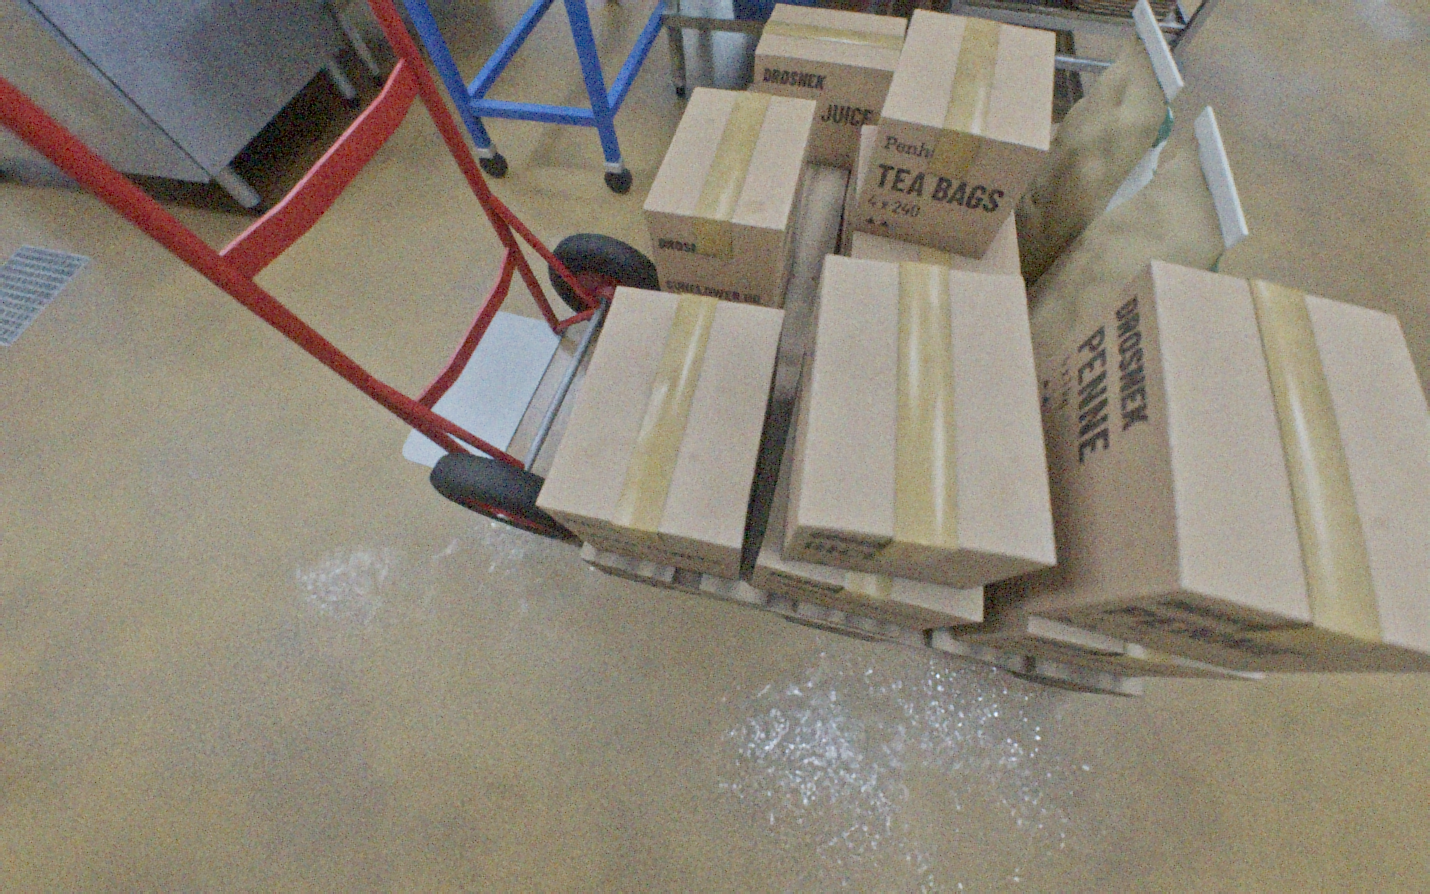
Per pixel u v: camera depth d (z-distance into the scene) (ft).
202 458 3.203
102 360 3.614
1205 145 1.748
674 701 2.478
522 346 3.455
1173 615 1.149
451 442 2.589
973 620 1.591
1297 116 4.257
